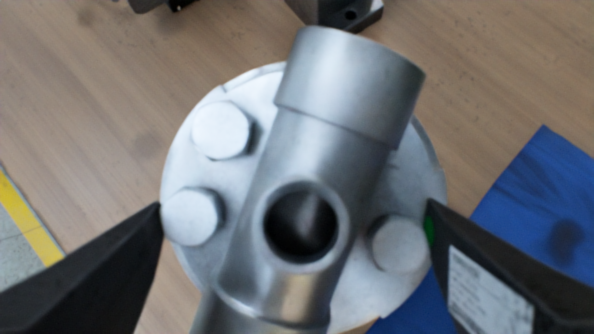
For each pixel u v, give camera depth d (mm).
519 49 304
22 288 82
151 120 298
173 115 298
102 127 298
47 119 302
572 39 305
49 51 321
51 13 333
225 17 325
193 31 322
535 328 79
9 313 75
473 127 286
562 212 263
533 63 300
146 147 291
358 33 315
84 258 93
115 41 322
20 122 302
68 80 312
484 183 272
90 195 281
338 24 301
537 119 286
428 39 310
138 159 288
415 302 248
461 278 104
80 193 282
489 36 309
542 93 292
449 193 271
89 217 276
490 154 279
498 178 272
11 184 1267
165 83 307
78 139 295
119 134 295
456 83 297
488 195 268
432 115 290
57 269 88
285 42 315
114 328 99
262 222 98
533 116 286
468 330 103
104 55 318
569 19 311
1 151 295
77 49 321
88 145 293
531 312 79
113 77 311
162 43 319
